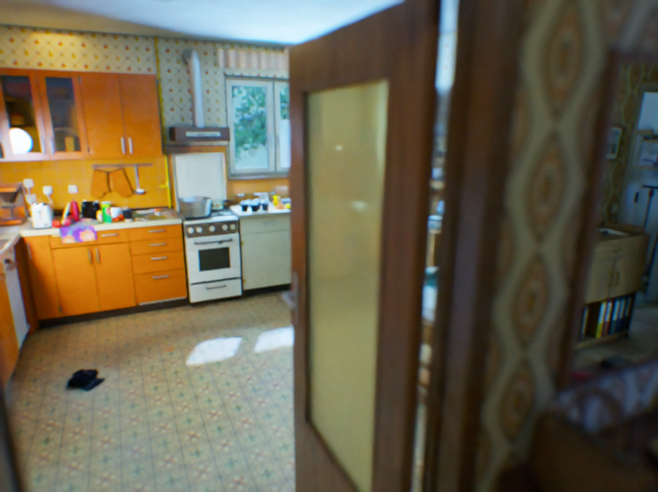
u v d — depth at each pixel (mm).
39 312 3806
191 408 2816
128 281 4051
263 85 4800
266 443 2511
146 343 3643
